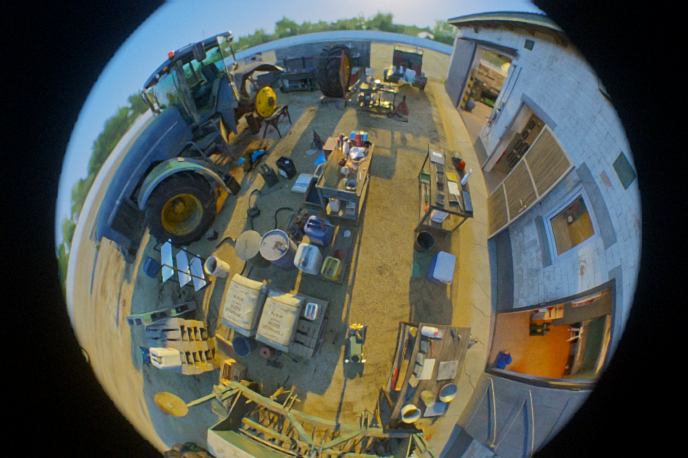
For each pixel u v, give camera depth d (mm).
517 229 1948
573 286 689
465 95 4160
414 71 4372
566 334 1298
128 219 1308
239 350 1715
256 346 1891
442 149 2410
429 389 1056
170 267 1463
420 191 2726
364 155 2283
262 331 1628
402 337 1793
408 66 5007
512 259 1951
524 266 1644
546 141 1120
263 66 2721
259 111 3089
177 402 367
